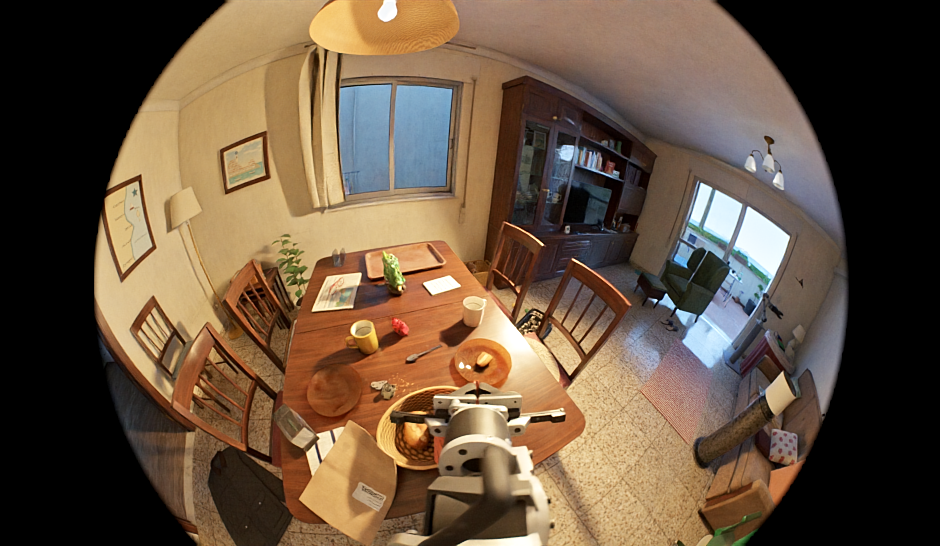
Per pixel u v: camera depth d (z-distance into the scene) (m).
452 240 2.224
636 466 0.790
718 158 1.264
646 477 0.697
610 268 3.163
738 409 0.701
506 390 0.603
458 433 0.130
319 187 1.258
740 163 0.871
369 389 0.554
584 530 0.518
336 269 1.079
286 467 0.280
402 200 1.740
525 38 0.839
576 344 0.962
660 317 2.138
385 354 0.671
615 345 1.744
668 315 2.182
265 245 1.348
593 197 2.348
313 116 0.940
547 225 2.182
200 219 0.799
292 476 0.267
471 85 1.341
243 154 0.821
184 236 0.667
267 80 0.567
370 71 0.962
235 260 1.219
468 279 1.098
